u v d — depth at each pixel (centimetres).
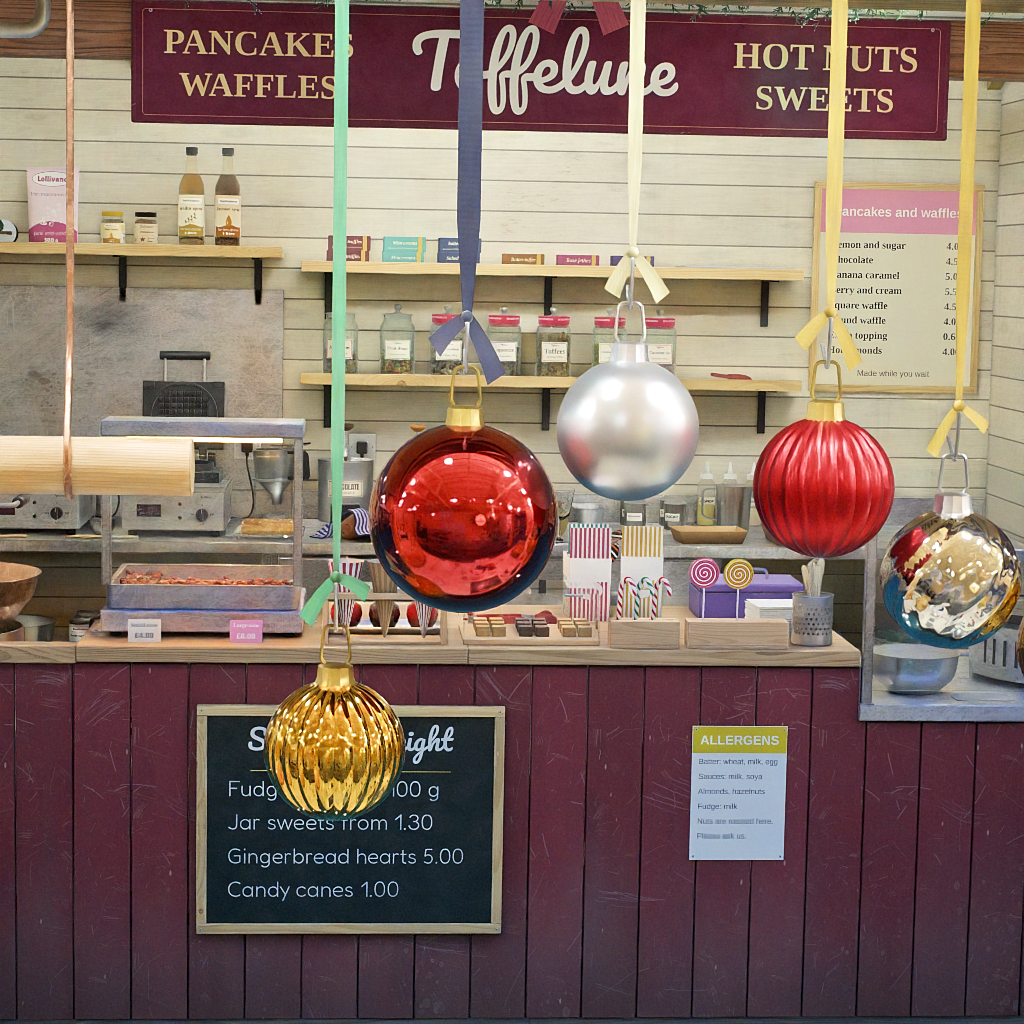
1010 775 506.7
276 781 95.2
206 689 492.7
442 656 494.1
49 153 706.8
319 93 476.2
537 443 726.7
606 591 533.6
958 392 96.5
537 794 500.1
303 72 475.5
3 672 489.4
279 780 95.0
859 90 483.6
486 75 478.1
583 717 498.9
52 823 493.6
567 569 536.3
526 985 504.9
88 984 498.0
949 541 95.2
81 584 722.0
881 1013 510.7
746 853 504.3
